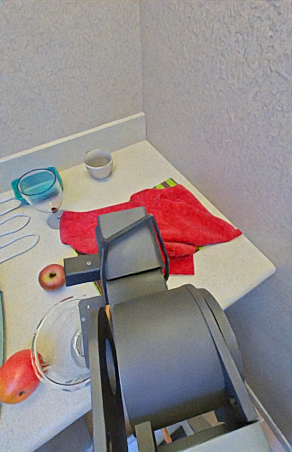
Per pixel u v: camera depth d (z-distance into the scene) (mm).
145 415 80
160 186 664
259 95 367
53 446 675
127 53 585
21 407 368
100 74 587
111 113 686
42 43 478
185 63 480
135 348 86
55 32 477
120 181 685
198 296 102
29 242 558
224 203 578
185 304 99
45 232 576
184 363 84
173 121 615
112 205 618
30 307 464
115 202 634
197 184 651
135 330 91
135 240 174
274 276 534
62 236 548
